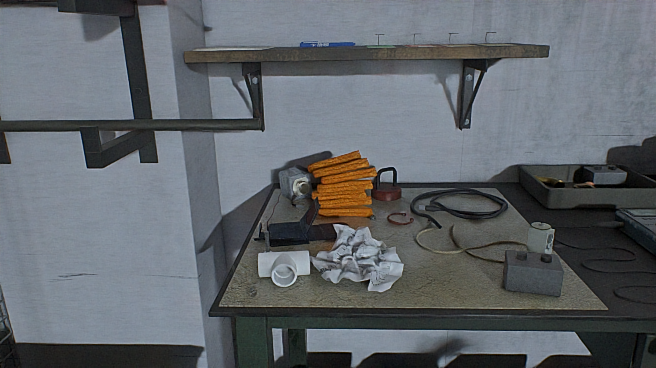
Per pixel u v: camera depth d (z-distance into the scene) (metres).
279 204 1.161
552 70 1.232
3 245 1.170
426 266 0.843
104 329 1.234
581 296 0.741
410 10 1.201
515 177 1.323
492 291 0.759
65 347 1.256
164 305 1.205
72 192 1.120
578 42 1.208
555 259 0.761
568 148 1.292
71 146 1.086
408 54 1.004
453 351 1.504
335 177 1.055
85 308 1.217
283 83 1.269
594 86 1.240
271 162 1.338
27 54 1.026
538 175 1.285
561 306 0.715
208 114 1.267
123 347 1.249
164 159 1.086
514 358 1.502
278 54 1.014
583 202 1.098
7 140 1.087
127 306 1.210
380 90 1.265
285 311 0.717
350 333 1.499
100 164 0.853
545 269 0.731
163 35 1.002
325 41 1.232
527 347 1.488
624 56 1.214
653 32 1.194
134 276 1.182
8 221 1.150
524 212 1.089
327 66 1.251
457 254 0.886
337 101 1.278
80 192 1.119
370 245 0.872
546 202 1.108
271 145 1.323
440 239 0.951
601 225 0.960
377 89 1.264
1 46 1.023
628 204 1.095
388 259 0.831
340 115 1.289
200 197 1.198
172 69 1.023
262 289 0.776
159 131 1.066
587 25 1.195
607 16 1.187
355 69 1.251
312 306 0.727
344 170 1.051
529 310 0.710
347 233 0.895
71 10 0.774
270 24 1.225
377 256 0.857
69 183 1.113
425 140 1.301
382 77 1.254
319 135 1.309
